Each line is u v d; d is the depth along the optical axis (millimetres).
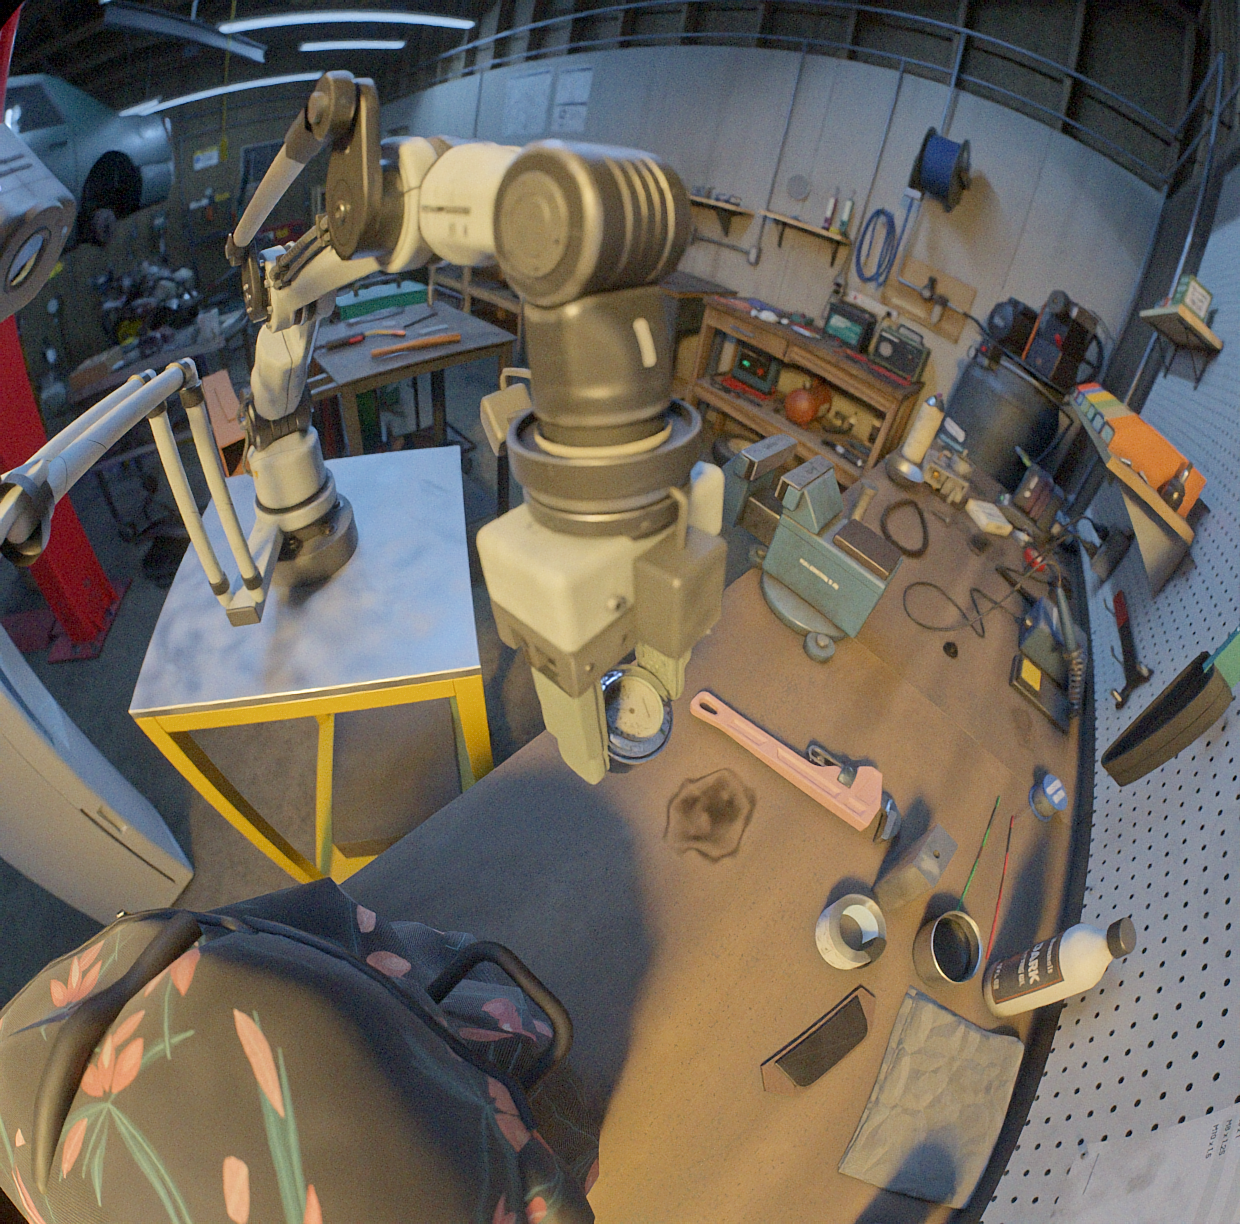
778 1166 240
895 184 1818
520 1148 116
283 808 1161
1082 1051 212
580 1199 117
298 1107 78
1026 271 1586
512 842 408
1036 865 451
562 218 104
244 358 3251
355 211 128
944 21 1138
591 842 422
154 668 425
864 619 607
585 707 200
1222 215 356
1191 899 199
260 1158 59
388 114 4253
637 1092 281
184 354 1360
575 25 2358
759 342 2314
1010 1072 266
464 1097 119
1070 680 612
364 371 1114
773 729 542
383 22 3487
